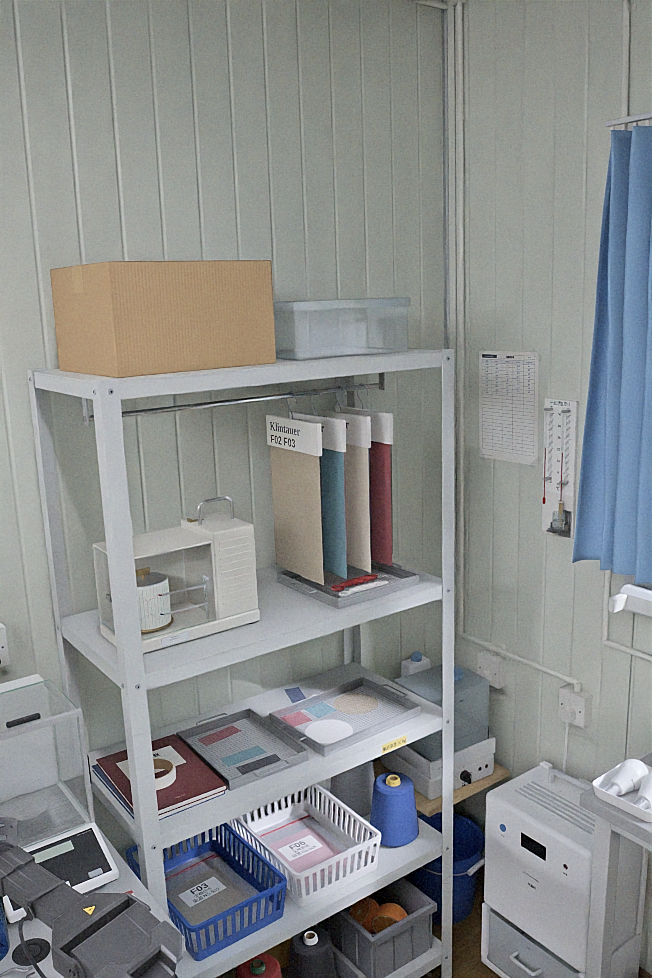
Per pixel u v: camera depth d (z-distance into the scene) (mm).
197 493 2023
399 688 2206
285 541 1989
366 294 2225
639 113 1820
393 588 1933
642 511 1809
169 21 1792
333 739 1951
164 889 1645
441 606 2586
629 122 1751
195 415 1986
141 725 1556
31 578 1815
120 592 1488
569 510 2142
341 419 1954
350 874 1986
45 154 1688
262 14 1917
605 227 1844
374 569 2089
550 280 2091
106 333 1482
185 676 1600
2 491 1749
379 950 2099
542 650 2309
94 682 1943
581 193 1975
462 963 2323
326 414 1999
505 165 2145
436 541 2527
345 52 2064
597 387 1933
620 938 2061
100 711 1963
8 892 921
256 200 1988
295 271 2084
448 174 2308
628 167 1750
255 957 2005
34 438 1748
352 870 2040
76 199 1741
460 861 2392
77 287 1551
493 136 2161
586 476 1965
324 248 2123
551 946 2062
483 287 2274
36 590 1826
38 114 1667
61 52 1672
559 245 2051
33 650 1844
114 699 1980
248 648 1676
